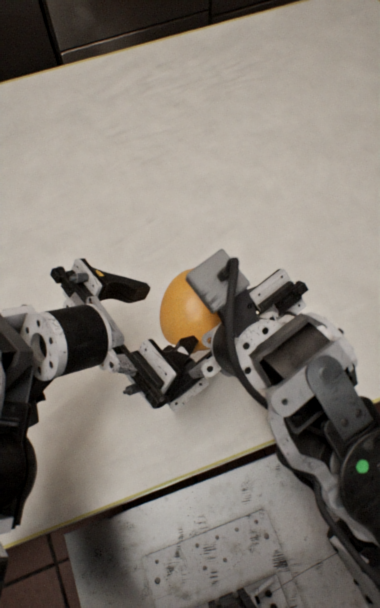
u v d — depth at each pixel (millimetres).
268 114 876
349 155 837
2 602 1195
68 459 644
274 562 793
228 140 853
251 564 792
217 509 834
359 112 875
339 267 752
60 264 760
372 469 309
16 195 813
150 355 421
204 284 368
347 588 786
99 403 673
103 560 806
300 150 842
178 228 783
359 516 306
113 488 629
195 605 770
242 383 319
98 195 811
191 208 798
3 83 914
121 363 418
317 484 332
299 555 805
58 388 682
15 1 923
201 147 848
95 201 806
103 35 1055
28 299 737
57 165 836
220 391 678
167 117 876
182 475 634
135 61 932
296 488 846
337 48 939
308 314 350
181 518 830
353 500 306
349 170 824
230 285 321
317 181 816
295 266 753
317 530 820
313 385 305
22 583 1210
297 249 765
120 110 884
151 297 736
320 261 756
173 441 652
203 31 962
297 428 337
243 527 814
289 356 325
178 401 456
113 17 1028
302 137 854
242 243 771
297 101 887
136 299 513
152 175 825
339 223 783
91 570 800
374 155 836
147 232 781
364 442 309
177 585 782
